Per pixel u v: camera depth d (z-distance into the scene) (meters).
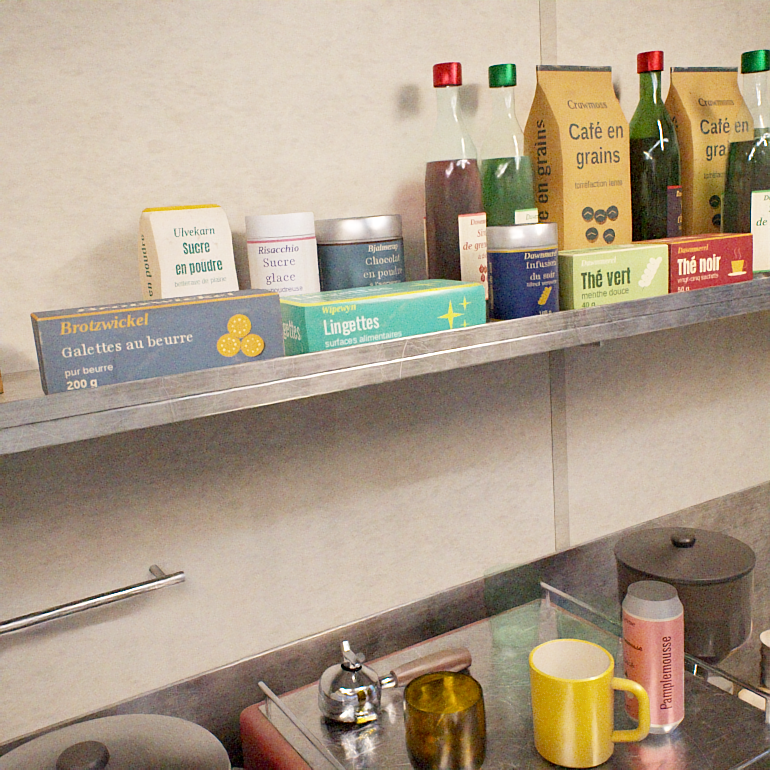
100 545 0.955
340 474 1.098
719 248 1.097
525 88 1.163
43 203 0.878
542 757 0.883
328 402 1.075
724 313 1.033
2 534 0.902
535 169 1.129
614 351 1.315
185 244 0.877
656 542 1.224
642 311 0.964
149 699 1.000
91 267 0.910
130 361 0.747
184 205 0.951
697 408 1.428
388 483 1.138
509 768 0.870
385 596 1.160
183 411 0.710
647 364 1.355
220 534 1.026
